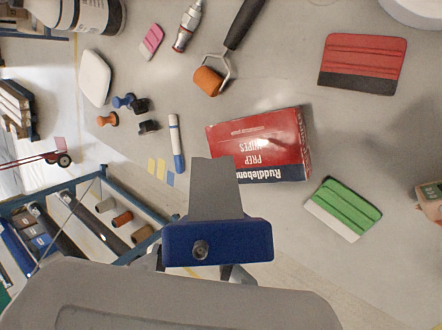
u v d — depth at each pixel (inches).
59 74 96.04
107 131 25.13
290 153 12.47
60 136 114.21
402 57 9.49
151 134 21.13
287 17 11.94
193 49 15.87
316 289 56.99
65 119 105.08
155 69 18.40
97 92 21.95
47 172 143.81
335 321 5.19
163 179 22.19
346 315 54.24
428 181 10.61
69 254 62.34
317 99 12.52
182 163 19.63
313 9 11.11
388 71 9.91
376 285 13.75
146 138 21.70
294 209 15.47
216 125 14.54
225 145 14.65
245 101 14.99
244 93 14.85
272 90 13.77
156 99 19.39
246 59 14.03
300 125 12.23
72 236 155.00
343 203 13.10
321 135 13.02
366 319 51.39
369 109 11.23
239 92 15.02
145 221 84.96
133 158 23.89
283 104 13.68
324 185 13.52
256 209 17.23
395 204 11.84
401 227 11.98
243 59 14.13
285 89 13.33
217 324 4.61
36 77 111.49
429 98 9.59
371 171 12.08
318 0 10.84
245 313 5.03
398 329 47.39
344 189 12.92
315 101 12.61
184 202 74.67
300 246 16.09
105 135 25.61
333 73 11.34
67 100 98.47
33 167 160.08
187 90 17.30
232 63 14.62
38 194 72.88
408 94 10.04
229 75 14.17
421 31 8.94
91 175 89.45
